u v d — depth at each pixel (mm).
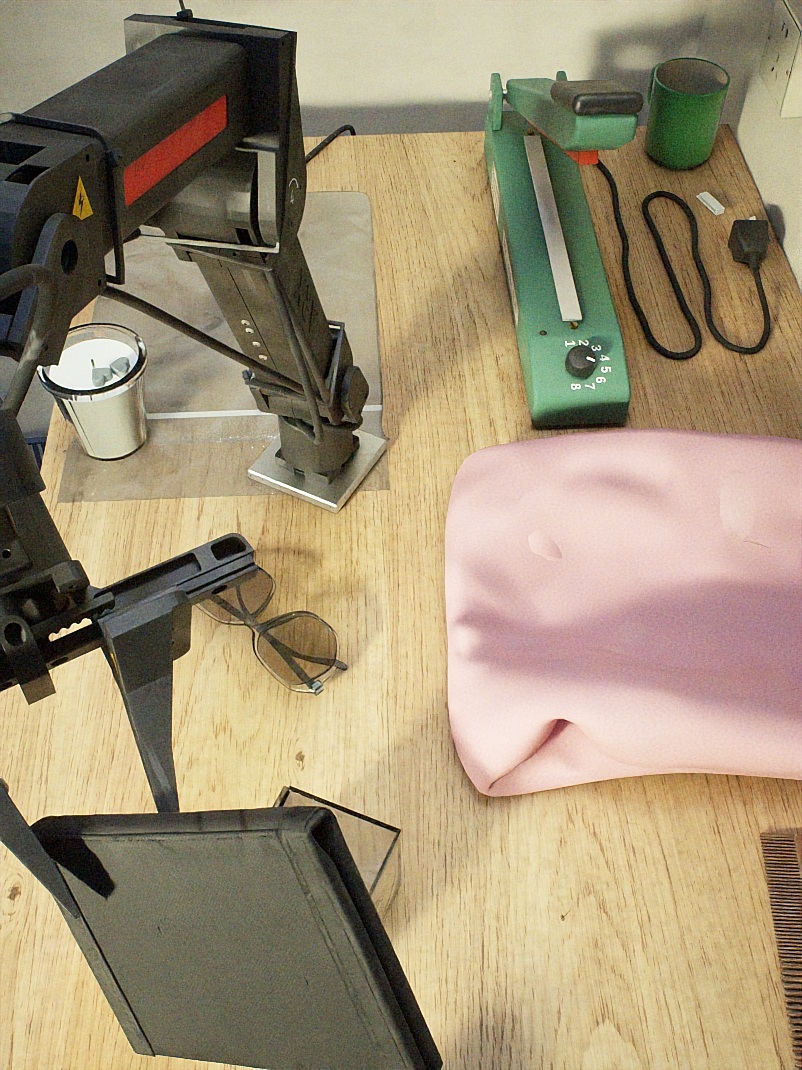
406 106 1534
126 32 616
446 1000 729
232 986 368
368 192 1288
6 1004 729
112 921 389
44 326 371
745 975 738
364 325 1143
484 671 824
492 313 1154
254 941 353
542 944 751
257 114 623
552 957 746
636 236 1234
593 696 773
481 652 843
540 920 761
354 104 1529
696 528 927
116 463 1026
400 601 928
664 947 750
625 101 873
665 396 1077
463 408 1068
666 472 934
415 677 882
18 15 1420
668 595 910
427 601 928
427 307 1161
